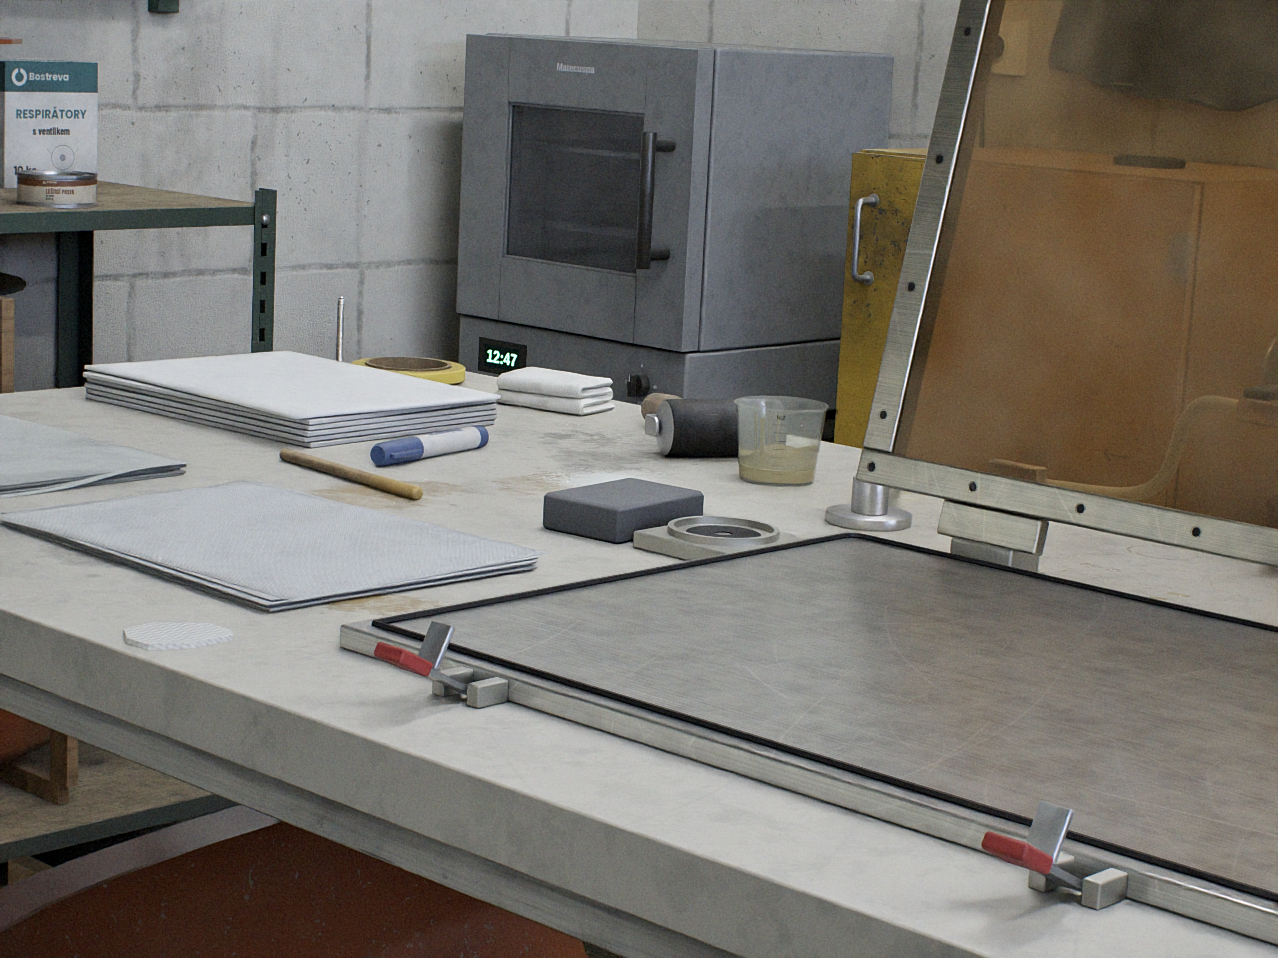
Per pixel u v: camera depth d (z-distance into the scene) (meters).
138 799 3.402
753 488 1.962
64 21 3.607
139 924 1.953
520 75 3.918
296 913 2.099
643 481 1.827
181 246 3.820
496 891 1.253
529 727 1.286
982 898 1.068
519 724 1.290
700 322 3.766
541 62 3.884
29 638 1.455
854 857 1.112
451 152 4.190
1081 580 1.695
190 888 1.999
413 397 2.140
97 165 3.687
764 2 4.260
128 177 3.730
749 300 3.832
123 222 3.186
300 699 1.315
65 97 3.443
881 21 4.096
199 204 3.305
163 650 1.398
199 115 3.805
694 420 2.061
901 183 3.530
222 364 2.271
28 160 3.416
